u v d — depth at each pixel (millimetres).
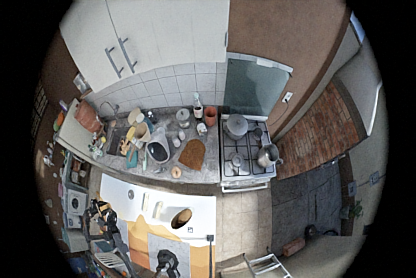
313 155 766
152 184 1517
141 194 756
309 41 300
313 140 778
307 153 872
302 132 973
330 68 348
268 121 1122
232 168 806
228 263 975
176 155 828
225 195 1470
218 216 1337
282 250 937
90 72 212
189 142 853
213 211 726
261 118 949
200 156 804
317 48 302
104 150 828
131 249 492
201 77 687
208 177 757
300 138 1014
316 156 720
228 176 776
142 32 192
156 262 477
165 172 768
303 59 430
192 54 289
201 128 845
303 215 1153
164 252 533
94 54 161
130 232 577
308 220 1074
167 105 920
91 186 1299
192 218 700
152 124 957
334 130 470
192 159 786
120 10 96
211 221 691
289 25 287
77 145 549
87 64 171
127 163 763
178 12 168
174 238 616
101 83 292
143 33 196
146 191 772
